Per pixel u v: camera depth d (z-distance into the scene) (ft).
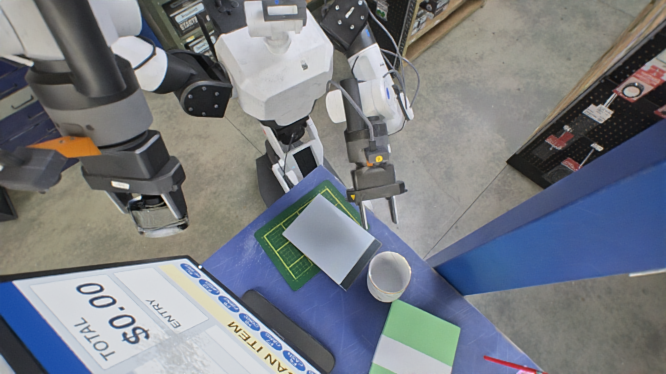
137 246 5.626
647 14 5.832
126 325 1.138
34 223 5.851
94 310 1.112
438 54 7.756
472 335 2.008
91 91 0.830
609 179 0.834
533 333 4.913
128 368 0.982
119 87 0.868
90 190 6.151
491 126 6.739
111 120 0.955
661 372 4.656
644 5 8.520
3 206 5.923
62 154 0.847
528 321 4.992
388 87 1.850
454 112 6.925
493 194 6.009
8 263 5.514
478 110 6.942
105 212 5.935
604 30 8.083
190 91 2.017
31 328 0.911
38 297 1.022
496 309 5.078
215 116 2.304
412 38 6.643
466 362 1.940
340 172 6.269
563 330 4.927
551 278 1.260
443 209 5.881
